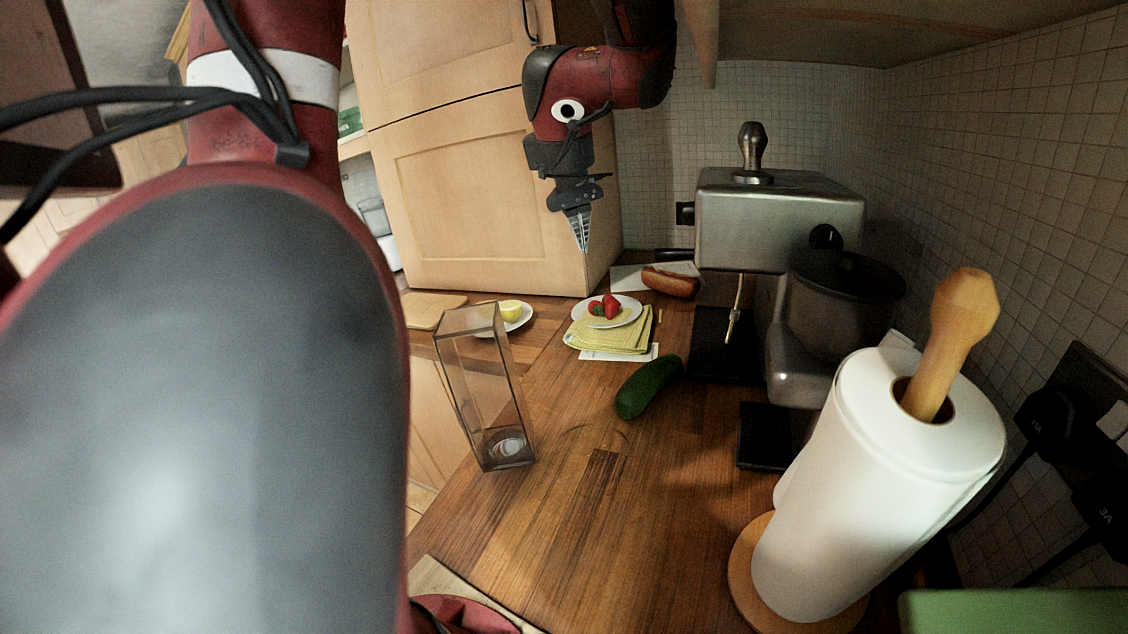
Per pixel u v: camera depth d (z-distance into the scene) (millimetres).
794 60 440
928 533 119
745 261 419
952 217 285
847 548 148
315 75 155
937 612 75
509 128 683
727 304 736
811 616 195
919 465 109
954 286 108
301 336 52
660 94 368
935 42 217
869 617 197
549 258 811
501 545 335
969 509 206
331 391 55
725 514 336
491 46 606
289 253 57
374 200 1390
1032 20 114
